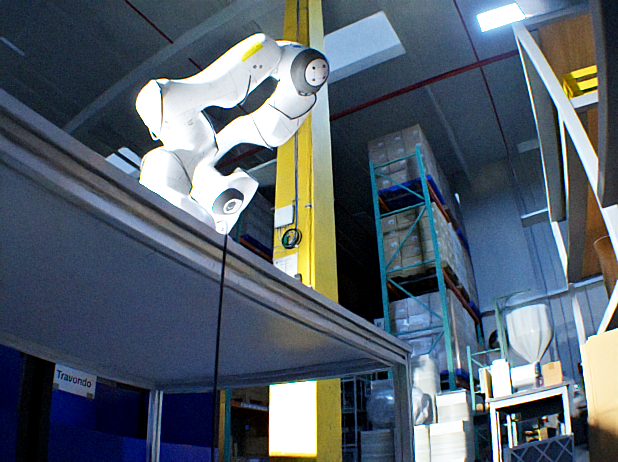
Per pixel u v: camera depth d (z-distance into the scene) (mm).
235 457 7622
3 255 755
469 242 10828
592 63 1008
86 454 1577
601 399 603
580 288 8638
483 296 10001
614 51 315
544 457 1891
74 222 641
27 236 683
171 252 627
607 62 329
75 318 1102
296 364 1489
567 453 1897
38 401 1498
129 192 572
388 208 8740
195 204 741
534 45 884
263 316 1021
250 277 776
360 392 5732
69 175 503
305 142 3842
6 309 1086
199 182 1084
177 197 726
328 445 2670
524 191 10498
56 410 2221
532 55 876
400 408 1268
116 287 880
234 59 912
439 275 6824
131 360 1544
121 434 2585
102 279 844
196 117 918
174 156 840
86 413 2408
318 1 5504
